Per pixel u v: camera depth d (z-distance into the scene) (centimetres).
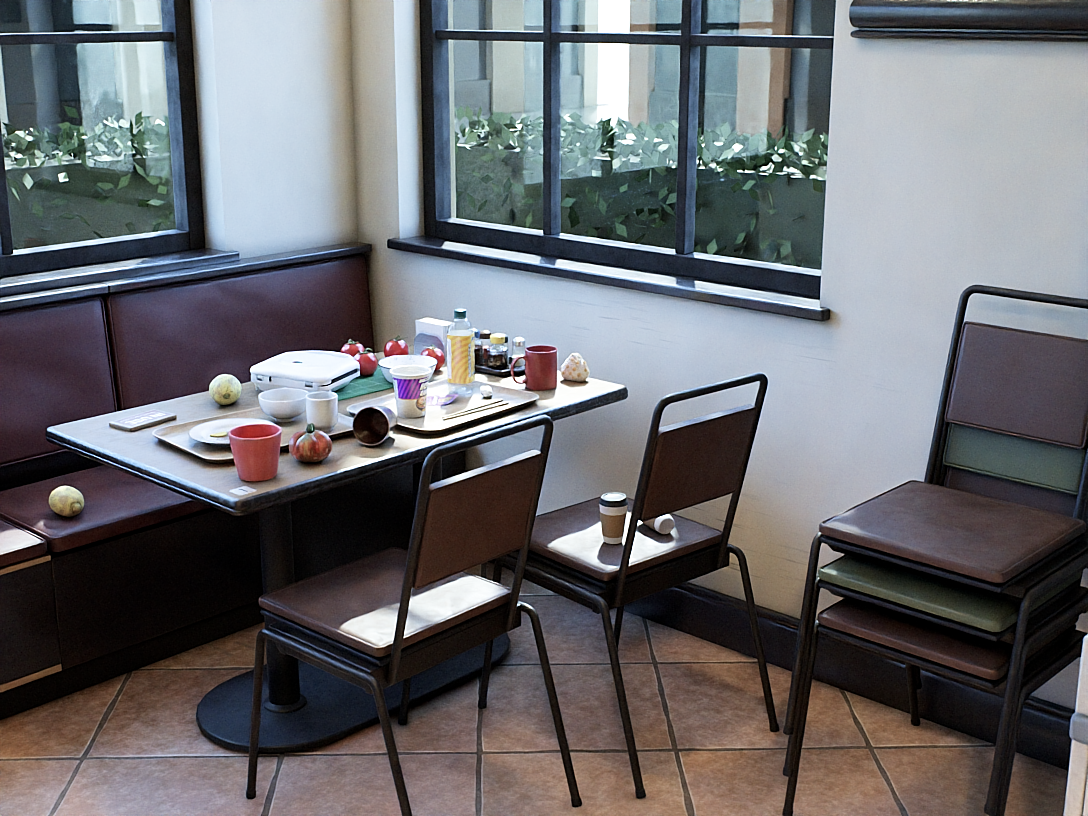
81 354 381.6
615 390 358.1
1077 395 288.1
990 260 310.9
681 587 388.2
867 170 326.9
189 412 338.2
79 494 349.6
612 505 320.7
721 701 351.9
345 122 442.5
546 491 419.0
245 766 321.8
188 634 378.5
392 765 271.8
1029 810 304.5
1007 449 300.4
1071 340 289.6
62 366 378.2
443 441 316.4
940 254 318.6
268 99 420.1
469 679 363.3
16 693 344.2
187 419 332.5
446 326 385.9
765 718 343.6
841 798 309.0
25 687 345.7
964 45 305.3
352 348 379.1
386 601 294.1
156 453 307.4
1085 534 292.1
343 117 441.6
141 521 355.4
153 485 372.6
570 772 304.9
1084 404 287.2
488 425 327.9
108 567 352.2
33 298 368.1
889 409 335.3
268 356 426.4
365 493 410.7
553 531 332.5
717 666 370.5
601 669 368.7
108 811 303.9
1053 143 296.4
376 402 343.0
